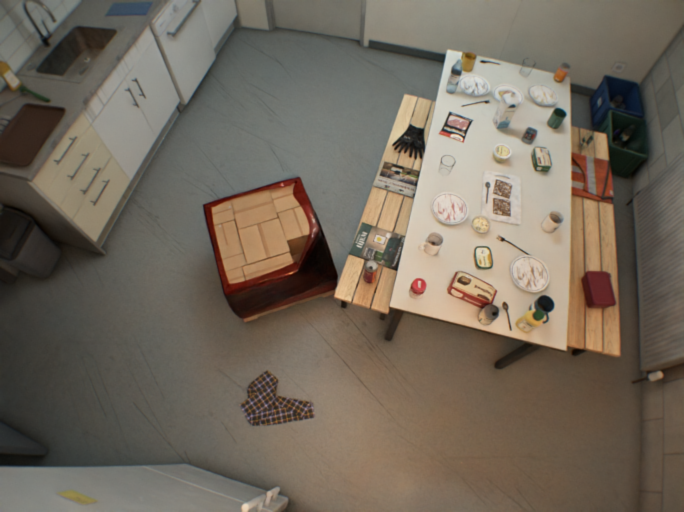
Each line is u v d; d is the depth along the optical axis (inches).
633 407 92.30
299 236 90.70
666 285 88.77
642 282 98.59
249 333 99.63
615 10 108.36
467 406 92.75
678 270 85.80
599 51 120.97
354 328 100.42
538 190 83.04
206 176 119.37
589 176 98.34
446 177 84.06
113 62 90.20
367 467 87.20
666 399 84.50
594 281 83.75
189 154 122.89
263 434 89.86
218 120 128.79
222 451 88.17
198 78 128.70
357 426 90.83
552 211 76.64
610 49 119.18
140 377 94.67
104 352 97.02
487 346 98.71
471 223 79.47
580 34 118.20
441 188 82.87
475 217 78.68
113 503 38.21
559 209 81.14
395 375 95.69
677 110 102.89
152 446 88.22
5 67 81.61
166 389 93.63
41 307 101.65
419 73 138.70
